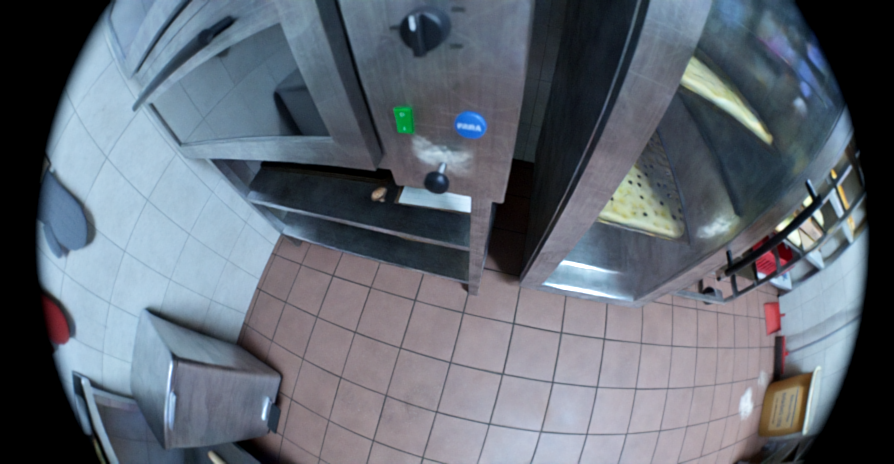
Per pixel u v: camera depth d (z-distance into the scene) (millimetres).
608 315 956
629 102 245
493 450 748
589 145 359
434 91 232
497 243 1142
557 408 805
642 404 752
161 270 526
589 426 751
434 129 279
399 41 187
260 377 729
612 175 361
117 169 271
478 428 795
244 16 145
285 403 829
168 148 479
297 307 1041
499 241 1146
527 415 804
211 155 442
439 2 148
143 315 392
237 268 949
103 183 217
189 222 651
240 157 422
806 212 123
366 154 340
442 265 933
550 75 879
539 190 864
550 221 583
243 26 157
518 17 146
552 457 708
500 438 770
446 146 299
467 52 186
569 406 803
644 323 918
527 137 1214
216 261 818
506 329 968
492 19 153
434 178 298
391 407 843
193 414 374
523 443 752
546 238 602
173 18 115
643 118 254
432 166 338
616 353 877
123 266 340
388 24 172
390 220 700
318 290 1076
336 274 1108
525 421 794
